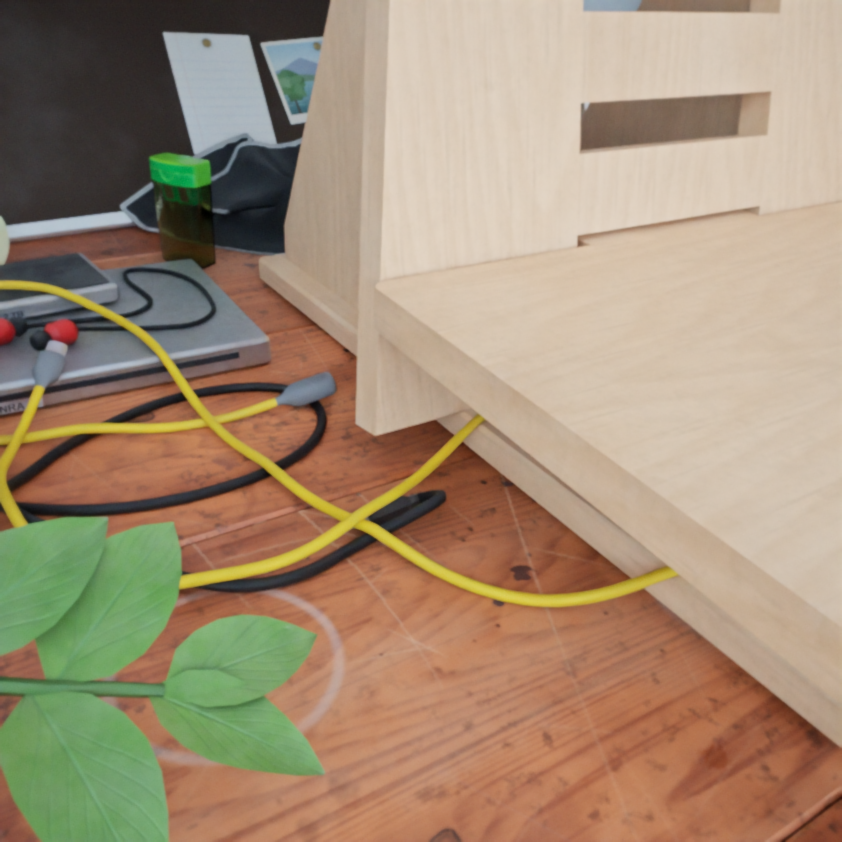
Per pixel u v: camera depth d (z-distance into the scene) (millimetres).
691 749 243
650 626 287
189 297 484
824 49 437
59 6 639
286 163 706
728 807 227
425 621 284
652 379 272
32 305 441
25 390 387
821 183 469
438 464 348
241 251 609
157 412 400
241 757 182
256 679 199
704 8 486
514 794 227
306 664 265
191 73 686
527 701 256
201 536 320
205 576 283
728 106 488
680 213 415
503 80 338
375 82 318
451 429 387
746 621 201
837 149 468
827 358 294
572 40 350
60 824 154
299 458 366
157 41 675
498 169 349
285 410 407
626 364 280
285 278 520
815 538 205
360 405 363
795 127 443
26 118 615
